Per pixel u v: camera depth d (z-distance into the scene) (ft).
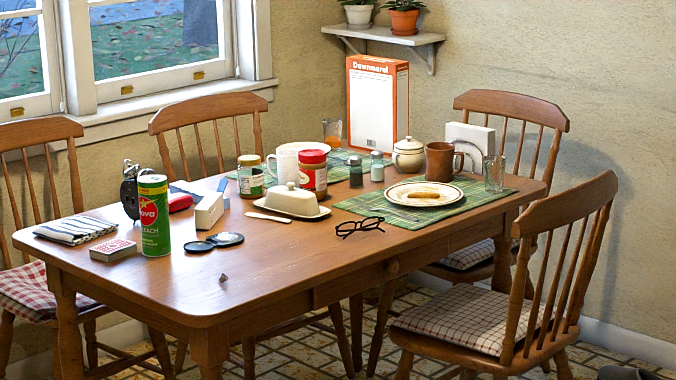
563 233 12.604
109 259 8.426
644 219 11.825
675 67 11.179
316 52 14.001
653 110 11.460
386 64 10.804
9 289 10.096
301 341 12.830
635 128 11.654
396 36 13.069
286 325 11.321
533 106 11.431
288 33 13.605
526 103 11.502
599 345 12.554
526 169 12.766
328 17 14.027
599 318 12.521
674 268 11.705
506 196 9.767
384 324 11.750
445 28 13.130
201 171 13.074
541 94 12.387
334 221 9.223
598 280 12.414
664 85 11.309
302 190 9.408
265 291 7.843
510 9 12.421
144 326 12.881
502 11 12.503
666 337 11.963
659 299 11.918
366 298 13.789
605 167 12.018
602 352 12.423
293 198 9.312
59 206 11.804
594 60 11.815
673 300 11.800
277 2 13.381
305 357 12.438
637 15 11.344
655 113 11.451
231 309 7.589
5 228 11.403
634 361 12.200
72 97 11.839
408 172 10.479
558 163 12.436
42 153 11.480
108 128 11.987
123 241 8.663
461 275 10.708
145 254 8.540
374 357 11.845
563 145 12.335
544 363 11.887
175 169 12.797
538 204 8.275
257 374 12.068
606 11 11.582
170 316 7.631
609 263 12.261
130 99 12.551
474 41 12.874
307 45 13.869
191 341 7.907
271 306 8.195
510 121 12.771
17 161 11.347
